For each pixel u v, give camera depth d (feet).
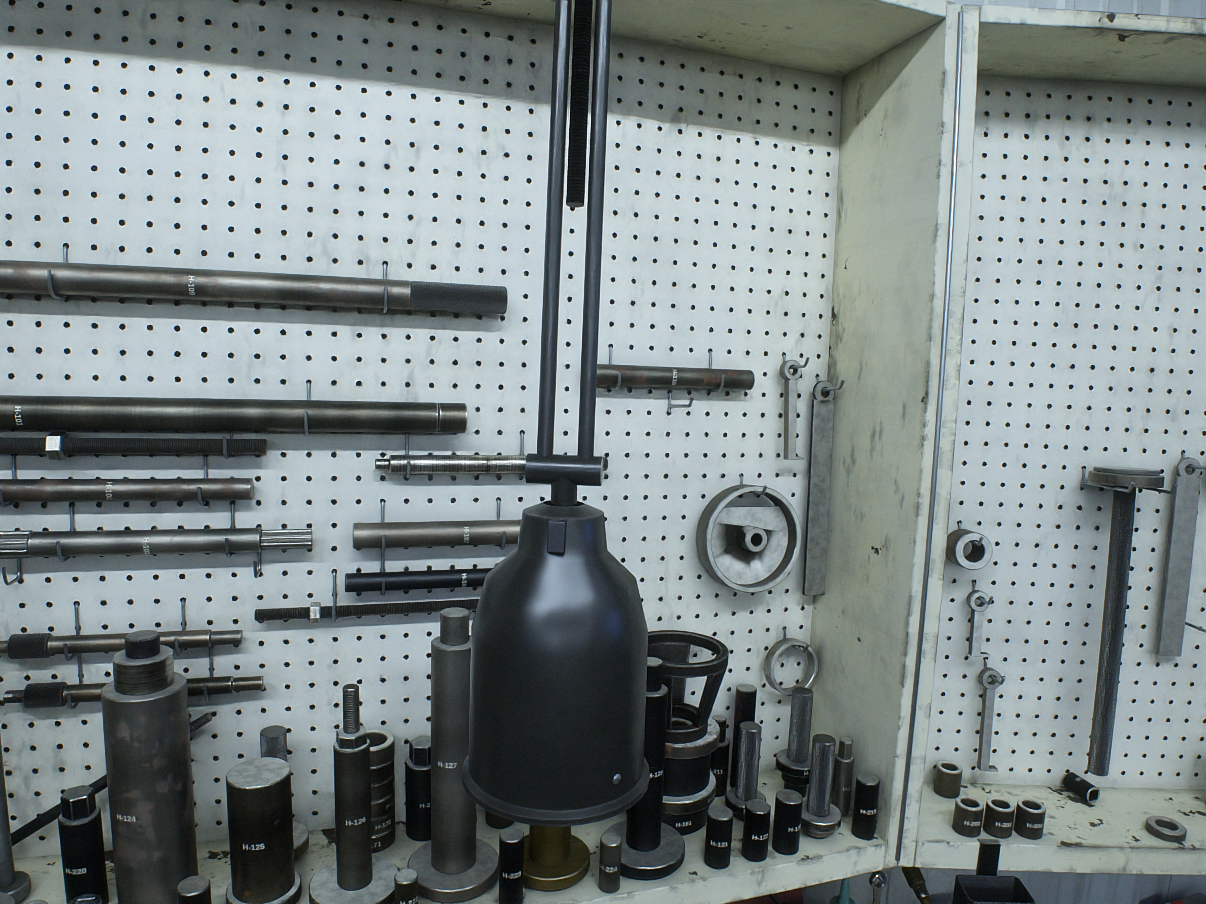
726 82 2.929
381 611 2.664
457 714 2.399
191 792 2.290
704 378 2.924
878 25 2.590
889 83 2.794
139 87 2.337
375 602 2.735
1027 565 3.128
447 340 2.716
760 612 3.221
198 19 2.366
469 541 2.713
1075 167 2.962
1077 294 3.009
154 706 2.142
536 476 1.455
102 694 2.143
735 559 3.061
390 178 2.600
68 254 2.329
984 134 3.049
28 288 2.213
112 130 2.328
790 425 3.056
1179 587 3.020
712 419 3.060
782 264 3.082
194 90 2.387
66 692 2.374
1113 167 2.949
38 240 2.298
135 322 2.409
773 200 3.041
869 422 2.930
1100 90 2.924
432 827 2.469
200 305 2.463
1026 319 3.035
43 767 2.452
